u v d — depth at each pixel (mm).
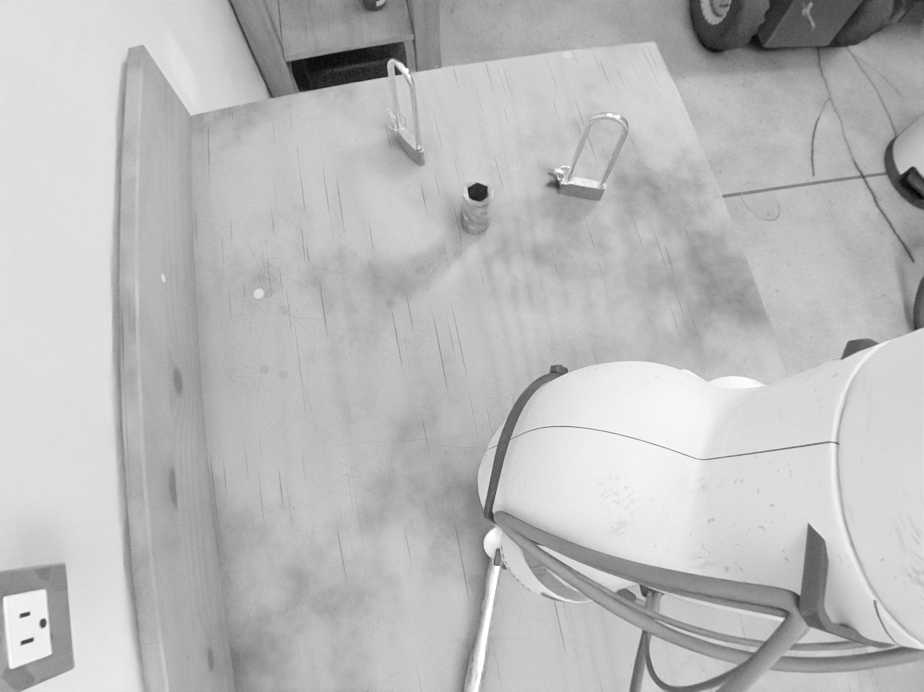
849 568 103
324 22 1181
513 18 1822
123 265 445
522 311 562
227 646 464
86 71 446
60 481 335
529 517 199
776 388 148
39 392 332
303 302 564
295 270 574
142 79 505
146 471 400
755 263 1563
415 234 586
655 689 461
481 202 525
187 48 726
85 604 330
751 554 134
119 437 417
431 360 547
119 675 343
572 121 630
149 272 466
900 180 1643
